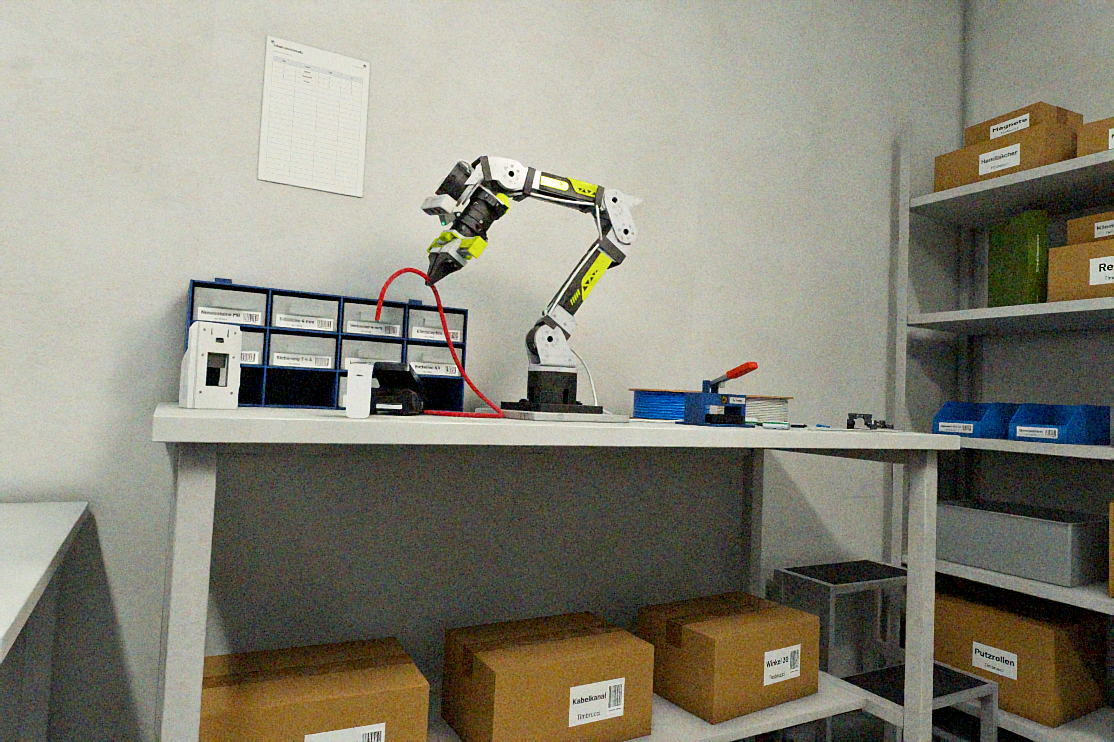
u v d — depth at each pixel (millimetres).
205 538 833
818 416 2185
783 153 2133
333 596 1474
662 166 1910
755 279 2068
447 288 1607
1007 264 2155
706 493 1964
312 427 865
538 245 1723
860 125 2305
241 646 1388
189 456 827
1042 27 2359
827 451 1730
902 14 2421
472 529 1626
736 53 2048
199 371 1041
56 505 1196
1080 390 2194
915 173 2440
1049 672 1900
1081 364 2197
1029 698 1937
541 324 1356
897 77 2402
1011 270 2130
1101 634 2044
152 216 1327
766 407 1725
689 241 1951
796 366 2143
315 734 1061
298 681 1126
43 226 1246
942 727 2135
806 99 2185
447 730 1342
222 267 1383
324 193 1480
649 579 1865
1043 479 2271
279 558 1424
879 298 2335
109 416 1288
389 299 1542
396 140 1556
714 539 1975
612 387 1819
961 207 2258
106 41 1297
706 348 1973
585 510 1774
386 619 1527
